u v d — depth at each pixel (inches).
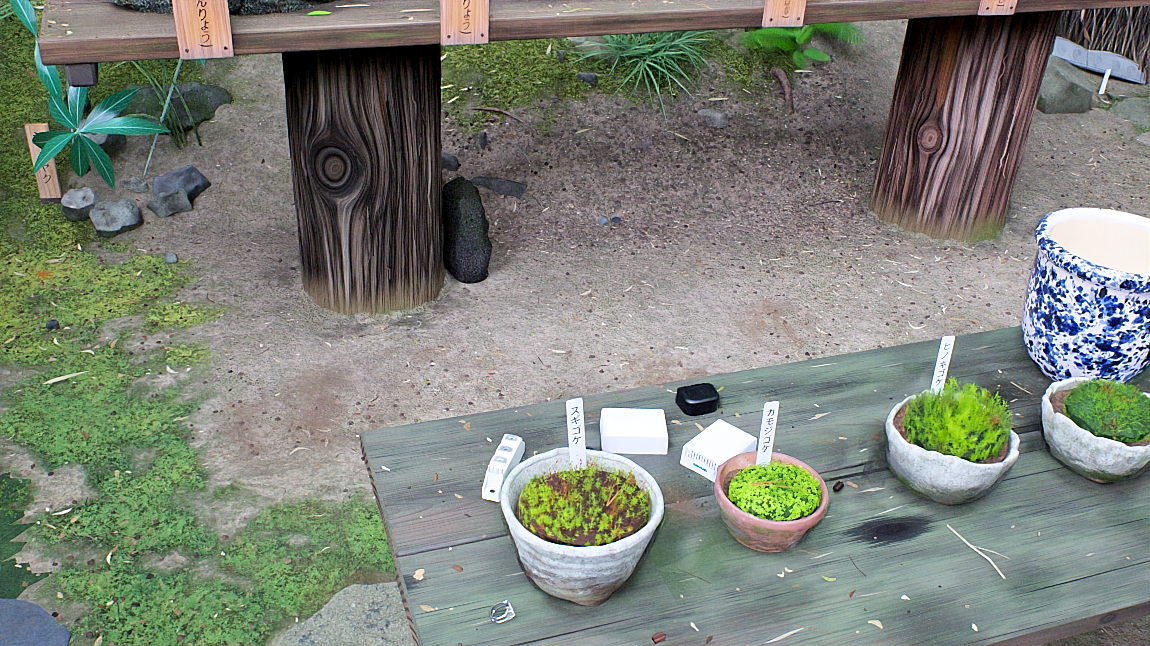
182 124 110.52
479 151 116.83
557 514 39.31
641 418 49.79
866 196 122.82
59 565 68.66
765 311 99.63
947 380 55.83
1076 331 52.76
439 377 88.02
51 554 69.38
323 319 94.57
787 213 117.90
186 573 68.71
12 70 110.18
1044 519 47.04
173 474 76.65
